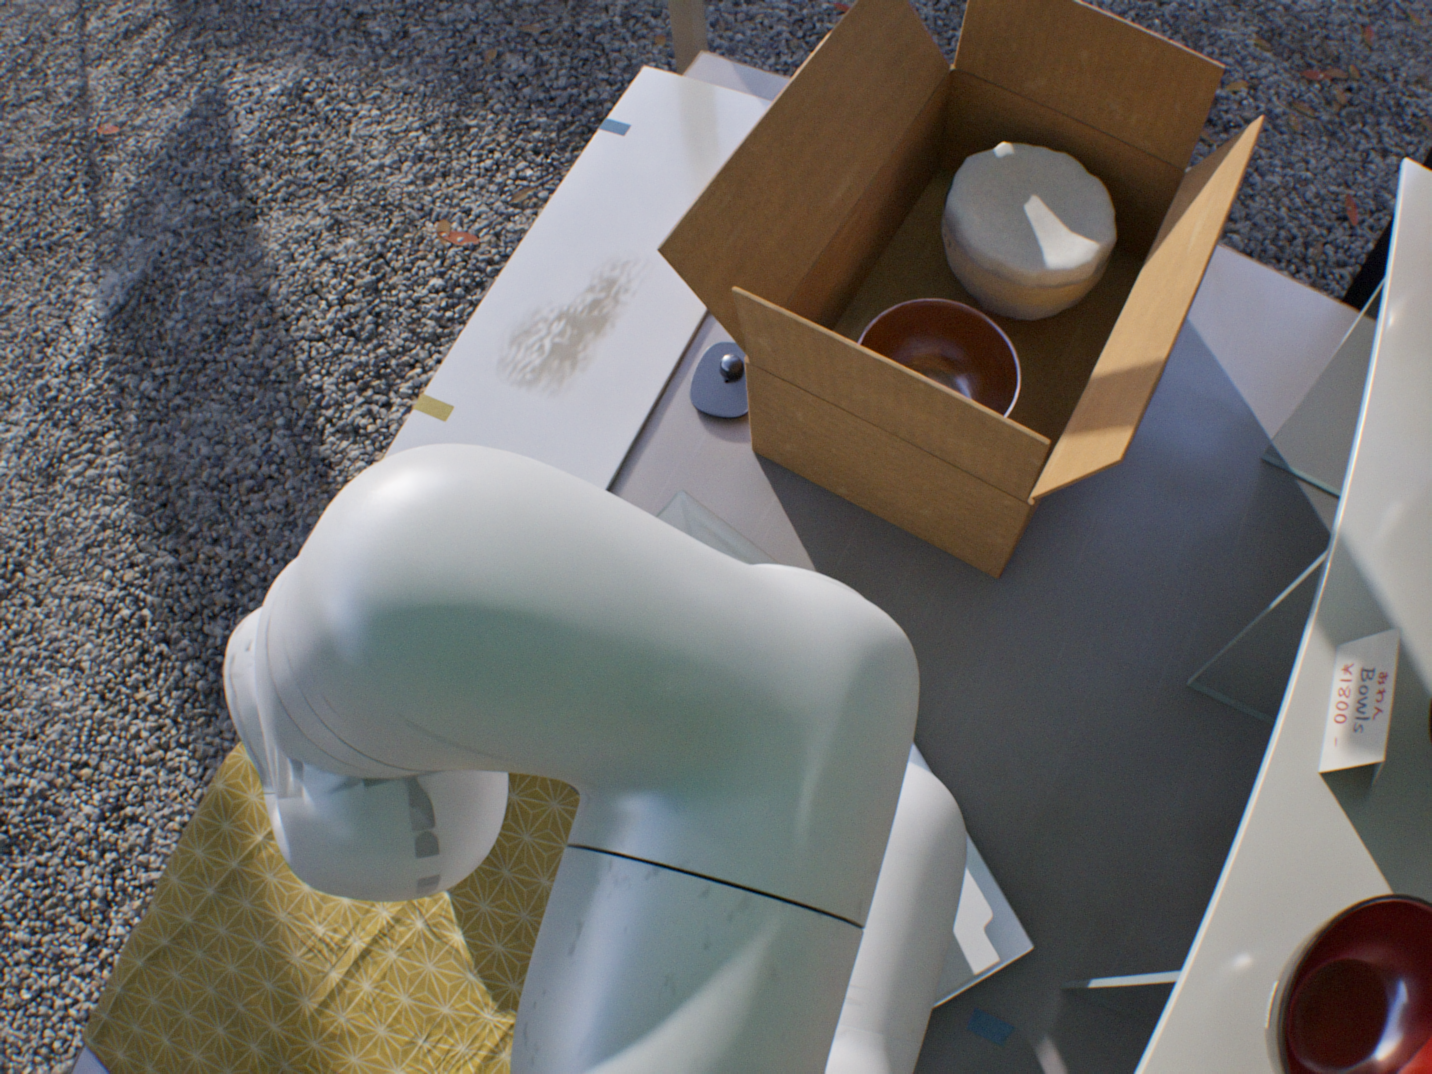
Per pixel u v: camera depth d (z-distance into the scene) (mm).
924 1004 432
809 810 262
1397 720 462
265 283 1750
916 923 433
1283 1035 362
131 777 1439
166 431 1654
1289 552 778
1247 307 862
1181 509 798
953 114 861
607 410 856
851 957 270
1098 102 767
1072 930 690
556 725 251
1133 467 814
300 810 350
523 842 740
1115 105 761
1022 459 619
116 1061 685
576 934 259
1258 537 785
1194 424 824
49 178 1925
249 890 735
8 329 1780
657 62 1872
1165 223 742
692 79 985
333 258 1755
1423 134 1738
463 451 267
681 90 980
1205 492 802
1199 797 716
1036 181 800
